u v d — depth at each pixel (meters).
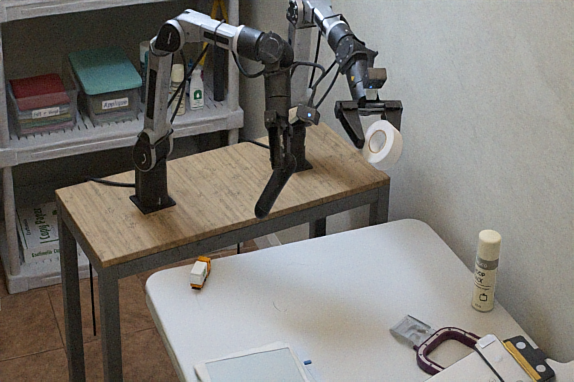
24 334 3.472
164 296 2.289
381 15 2.784
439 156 2.573
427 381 1.806
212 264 2.402
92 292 2.801
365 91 2.203
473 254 2.470
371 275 2.380
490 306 2.265
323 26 2.395
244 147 2.833
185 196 2.600
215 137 4.319
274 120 2.160
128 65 3.739
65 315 2.731
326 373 2.080
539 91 2.132
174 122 3.683
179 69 3.665
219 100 3.835
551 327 2.188
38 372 3.307
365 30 2.889
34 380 3.273
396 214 2.842
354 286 2.341
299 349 2.142
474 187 2.430
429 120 2.601
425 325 2.199
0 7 3.293
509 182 2.283
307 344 2.158
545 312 2.203
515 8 2.178
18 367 3.324
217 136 4.321
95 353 3.401
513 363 1.771
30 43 3.874
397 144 2.131
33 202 4.088
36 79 3.748
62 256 2.654
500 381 1.760
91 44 3.970
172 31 2.318
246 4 3.816
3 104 3.426
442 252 2.470
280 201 2.592
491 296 2.256
